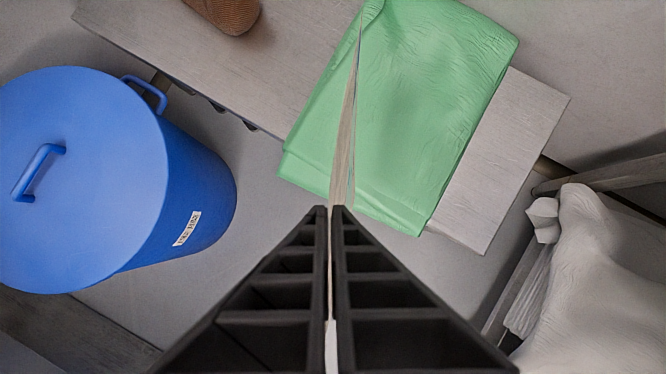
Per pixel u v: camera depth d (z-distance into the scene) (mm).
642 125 760
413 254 1149
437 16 683
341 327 75
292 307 94
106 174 678
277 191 1193
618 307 772
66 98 703
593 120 833
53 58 879
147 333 1171
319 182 719
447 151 710
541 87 718
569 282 775
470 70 688
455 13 681
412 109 721
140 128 695
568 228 789
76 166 680
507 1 654
